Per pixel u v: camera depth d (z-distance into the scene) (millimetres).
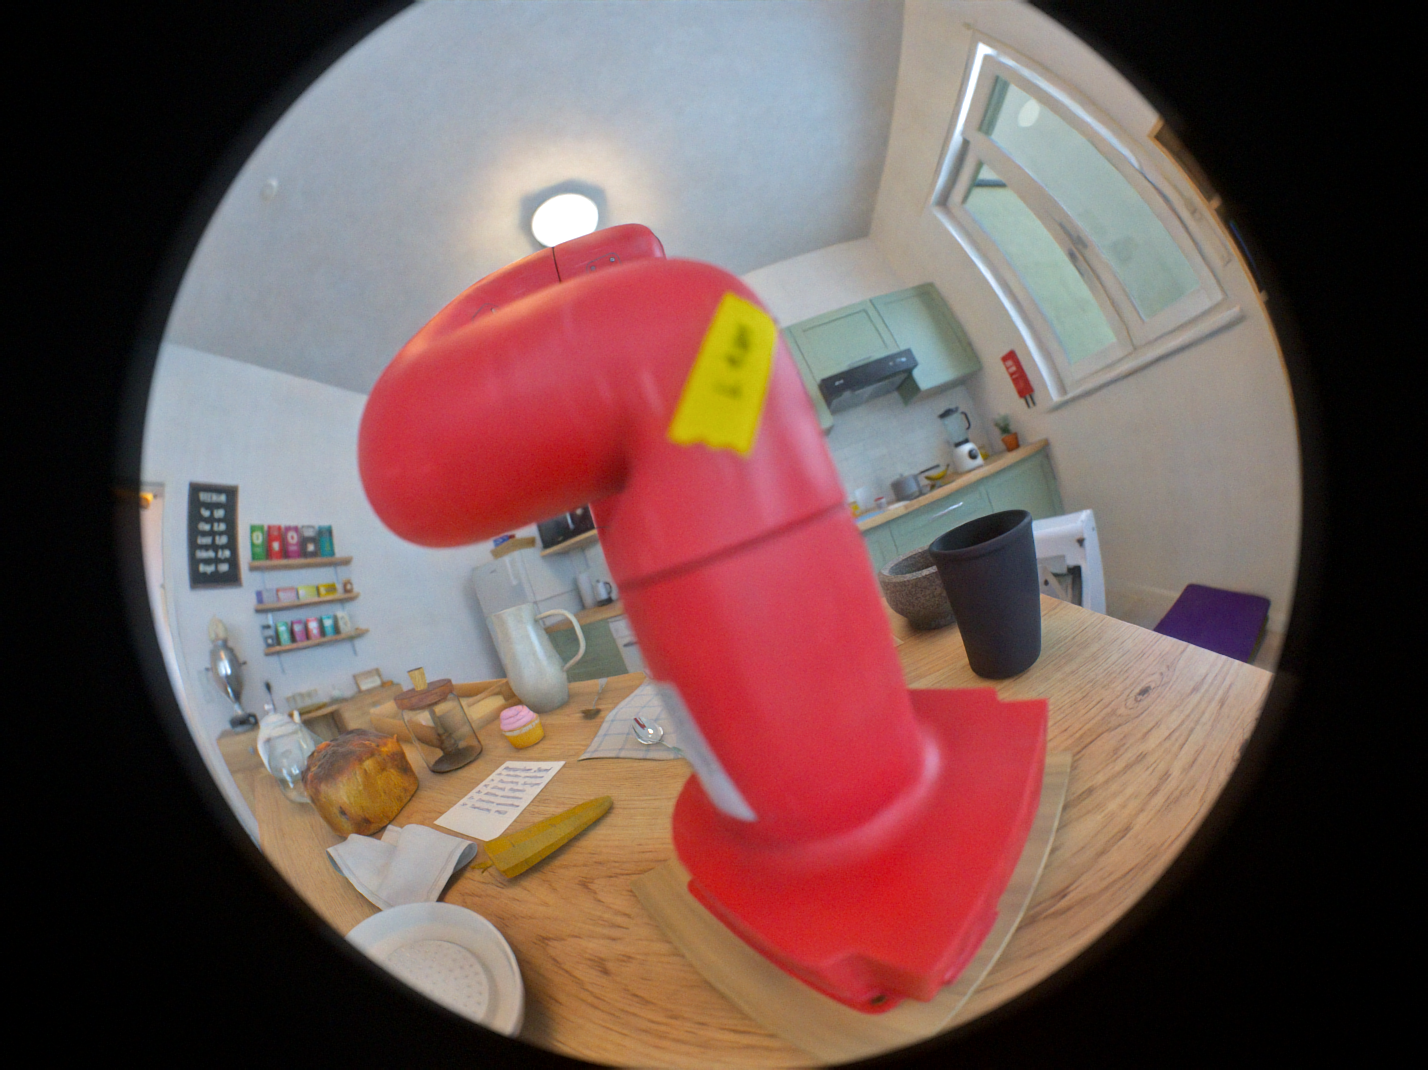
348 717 690
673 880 106
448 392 71
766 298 2316
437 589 1896
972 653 204
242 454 536
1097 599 675
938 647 280
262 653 450
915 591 313
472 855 117
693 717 75
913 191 1339
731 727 69
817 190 1612
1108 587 985
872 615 80
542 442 82
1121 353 679
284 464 867
